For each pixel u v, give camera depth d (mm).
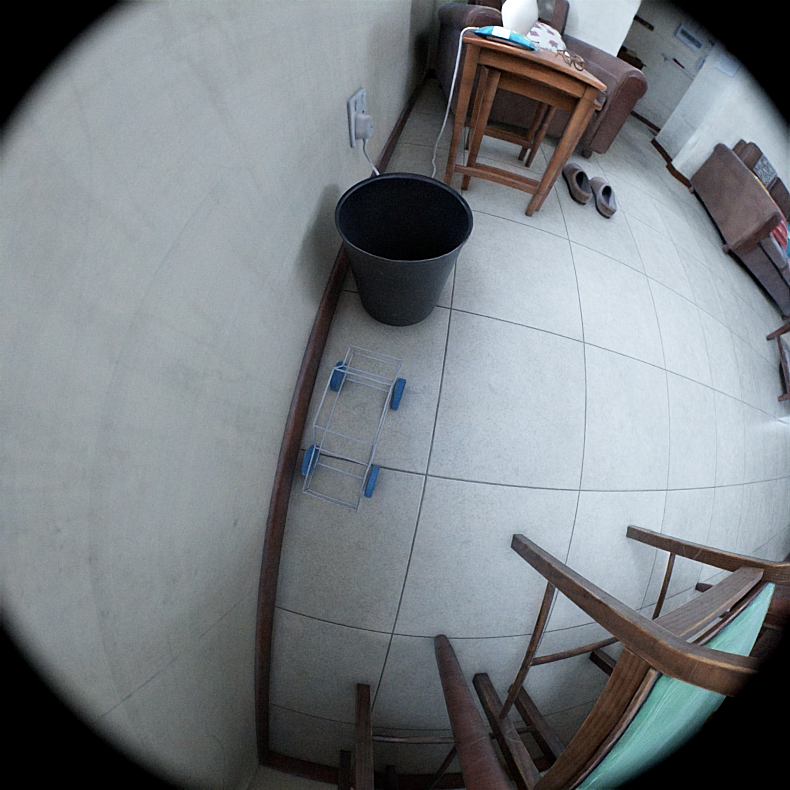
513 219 768
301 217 382
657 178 1063
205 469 263
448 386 612
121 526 133
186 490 227
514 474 562
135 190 107
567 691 364
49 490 71
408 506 541
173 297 182
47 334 73
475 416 596
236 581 328
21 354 55
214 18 60
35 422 67
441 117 978
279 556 493
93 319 107
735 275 883
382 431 583
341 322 648
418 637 452
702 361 666
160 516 184
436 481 557
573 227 782
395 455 570
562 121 788
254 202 255
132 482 152
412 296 500
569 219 794
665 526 509
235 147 185
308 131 299
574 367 635
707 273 822
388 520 532
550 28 486
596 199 835
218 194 194
